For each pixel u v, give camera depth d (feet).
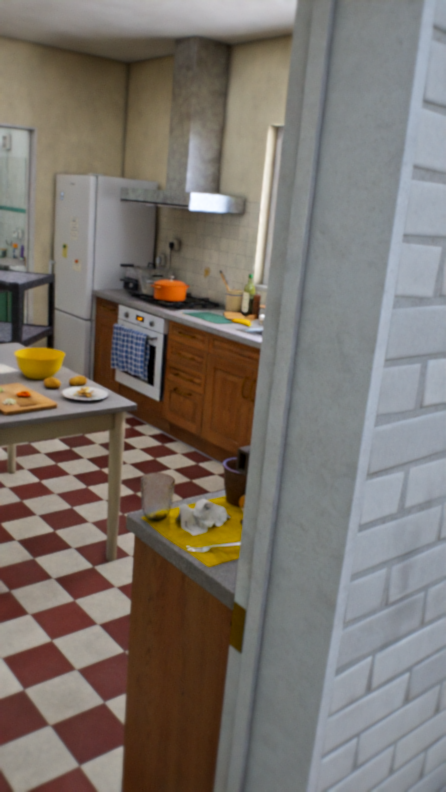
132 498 12.860
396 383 2.844
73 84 18.203
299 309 2.965
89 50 17.750
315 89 2.731
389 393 2.831
